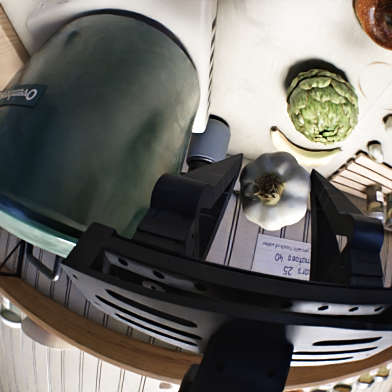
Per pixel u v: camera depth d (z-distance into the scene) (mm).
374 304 52
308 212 584
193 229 88
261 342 55
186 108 236
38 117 118
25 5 157
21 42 248
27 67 129
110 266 83
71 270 68
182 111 227
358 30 154
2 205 93
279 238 561
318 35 202
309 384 287
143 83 174
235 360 51
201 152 439
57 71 129
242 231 569
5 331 433
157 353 419
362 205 570
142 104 174
